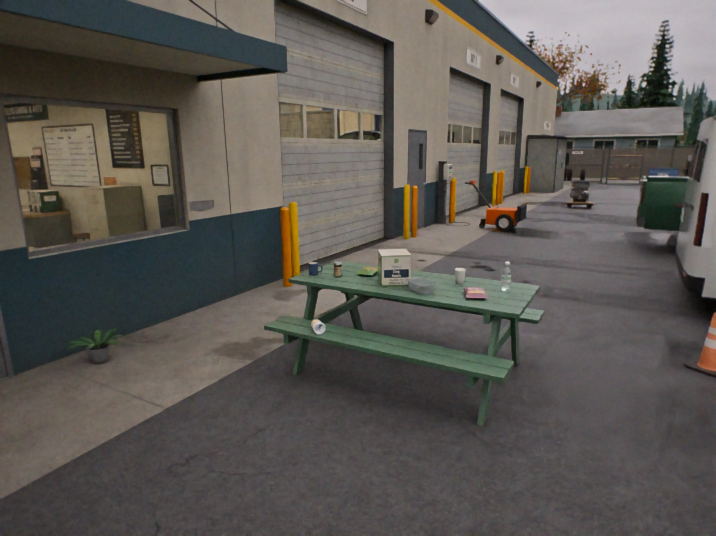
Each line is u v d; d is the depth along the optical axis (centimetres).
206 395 343.8
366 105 851.1
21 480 255.8
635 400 330.9
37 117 682.2
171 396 342.8
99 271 430.2
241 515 229.6
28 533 220.0
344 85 782.8
